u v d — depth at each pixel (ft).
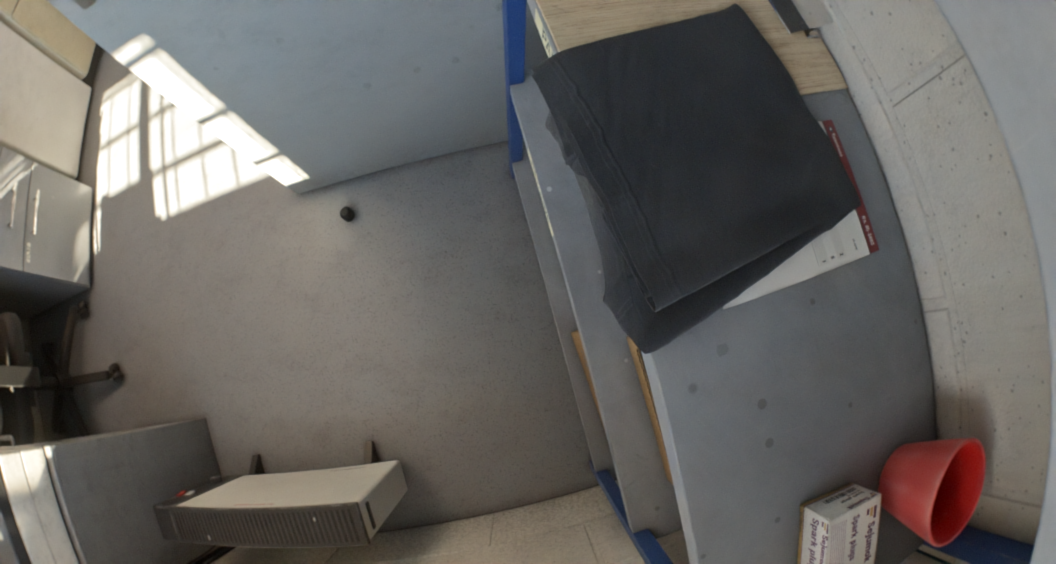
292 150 3.253
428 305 3.952
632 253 1.151
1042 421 0.589
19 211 2.616
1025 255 0.680
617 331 2.316
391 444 3.736
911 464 0.931
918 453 0.936
